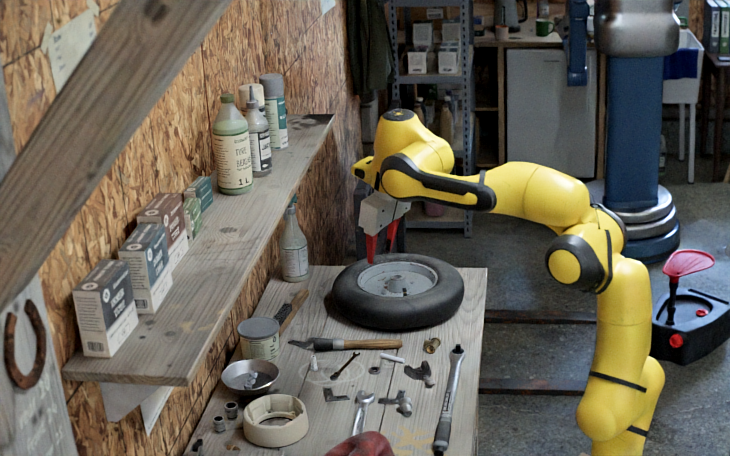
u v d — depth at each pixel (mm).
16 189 1289
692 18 6321
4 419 1407
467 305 2926
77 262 1799
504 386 4068
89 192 1358
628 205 5039
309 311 2947
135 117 1228
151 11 1164
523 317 4590
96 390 1881
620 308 1896
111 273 1766
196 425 2492
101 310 1714
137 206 2095
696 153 6561
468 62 5112
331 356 2704
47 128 1246
